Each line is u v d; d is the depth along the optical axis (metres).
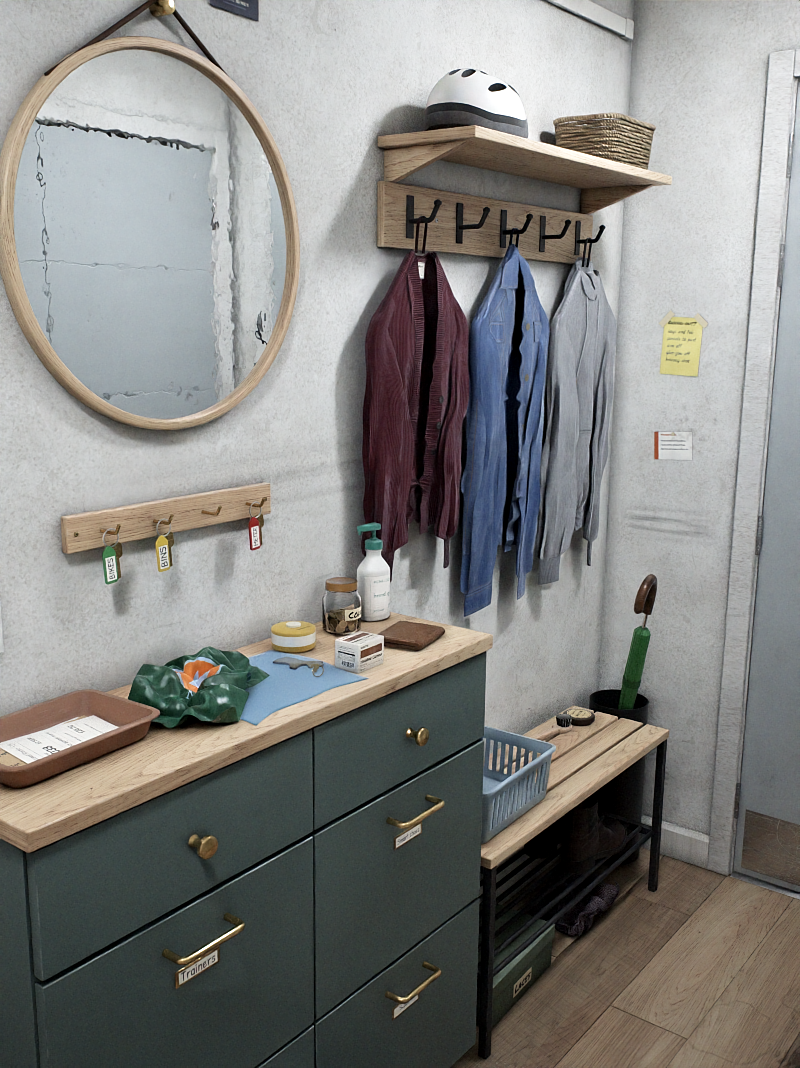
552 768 2.499
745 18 2.538
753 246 2.611
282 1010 1.620
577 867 2.559
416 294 2.030
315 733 1.594
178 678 1.589
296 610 1.979
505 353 2.308
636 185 2.520
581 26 2.508
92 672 1.624
